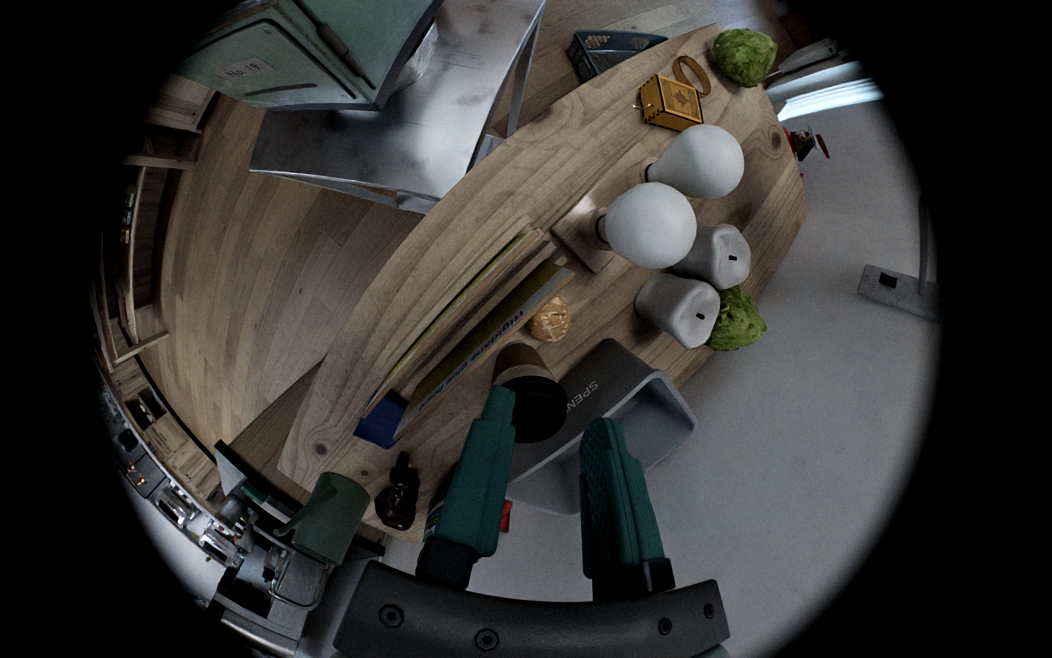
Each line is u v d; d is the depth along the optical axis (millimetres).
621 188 206
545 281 155
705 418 254
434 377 199
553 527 293
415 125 224
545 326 213
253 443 402
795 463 119
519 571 254
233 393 1166
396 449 307
